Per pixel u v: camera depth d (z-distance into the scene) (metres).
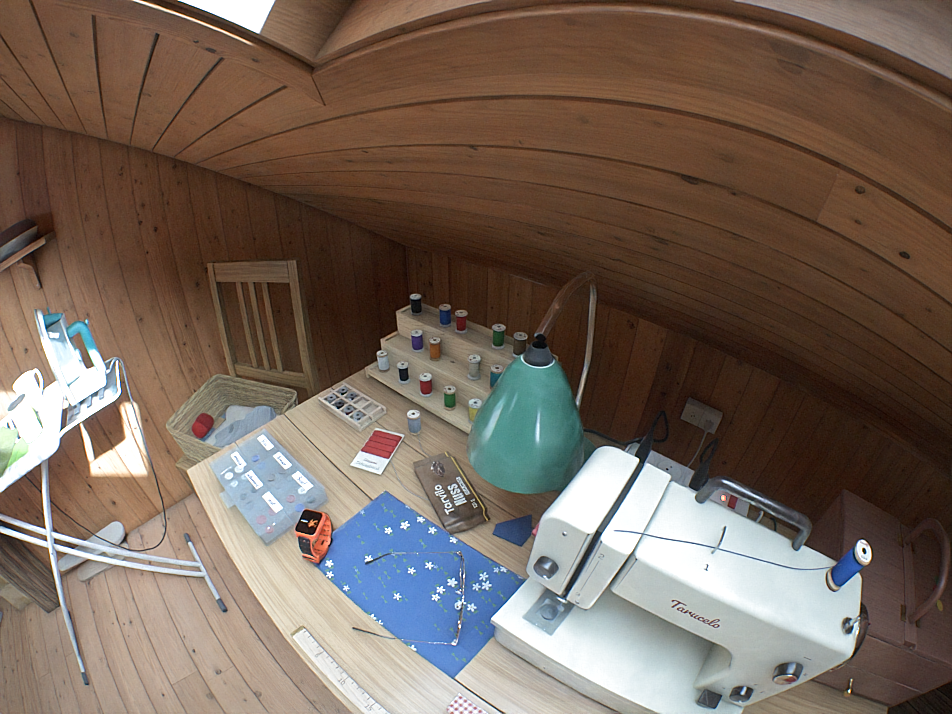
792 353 0.588
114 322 0.981
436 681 0.361
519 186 0.501
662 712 0.231
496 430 0.366
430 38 0.200
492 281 1.648
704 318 0.764
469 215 0.793
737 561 0.211
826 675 0.177
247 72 0.307
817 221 0.189
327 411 0.806
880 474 0.626
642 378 1.329
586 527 0.261
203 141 0.672
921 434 0.332
